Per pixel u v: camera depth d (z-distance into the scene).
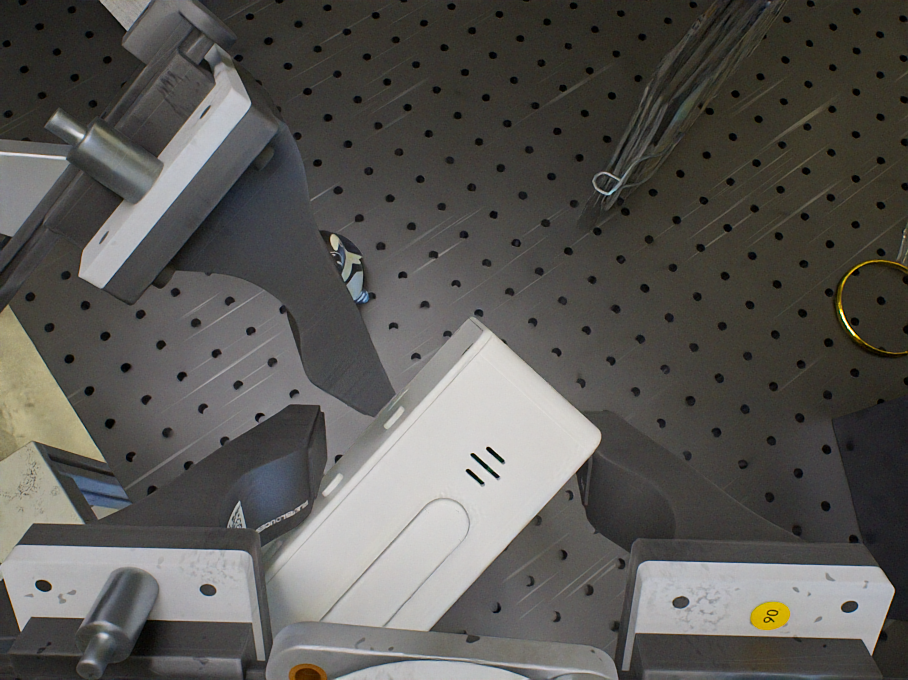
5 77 0.540
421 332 0.504
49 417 1.282
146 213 0.133
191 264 0.150
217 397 0.486
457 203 0.531
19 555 0.135
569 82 0.561
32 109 0.535
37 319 0.494
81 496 0.839
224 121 0.130
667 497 0.169
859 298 0.526
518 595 0.462
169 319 0.498
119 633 0.123
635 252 0.527
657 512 0.174
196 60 0.141
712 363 0.508
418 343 0.502
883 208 0.547
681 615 0.136
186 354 0.492
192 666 0.133
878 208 0.553
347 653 0.117
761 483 0.488
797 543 0.140
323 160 0.535
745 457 0.492
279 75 0.551
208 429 0.480
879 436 0.453
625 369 0.504
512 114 0.552
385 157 0.538
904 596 0.445
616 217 0.534
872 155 0.557
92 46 0.551
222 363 0.492
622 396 0.499
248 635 0.137
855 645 0.136
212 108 0.131
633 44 0.573
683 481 0.175
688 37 0.453
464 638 0.121
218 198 0.136
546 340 0.507
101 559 0.134
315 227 0.155
